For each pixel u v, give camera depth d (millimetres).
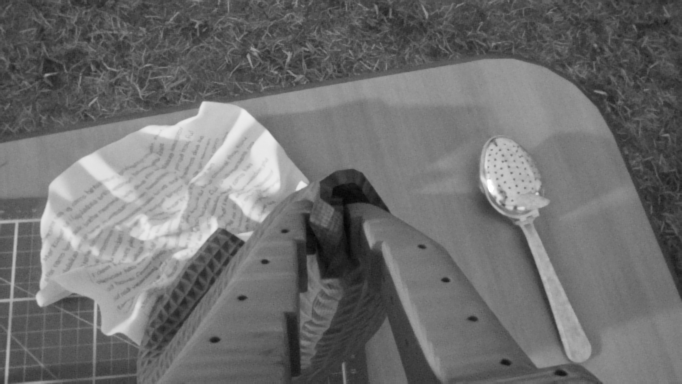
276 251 107
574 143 441
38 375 337
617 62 1392
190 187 375
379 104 429
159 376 258
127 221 368
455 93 440
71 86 1184
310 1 1328
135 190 365
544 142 437
